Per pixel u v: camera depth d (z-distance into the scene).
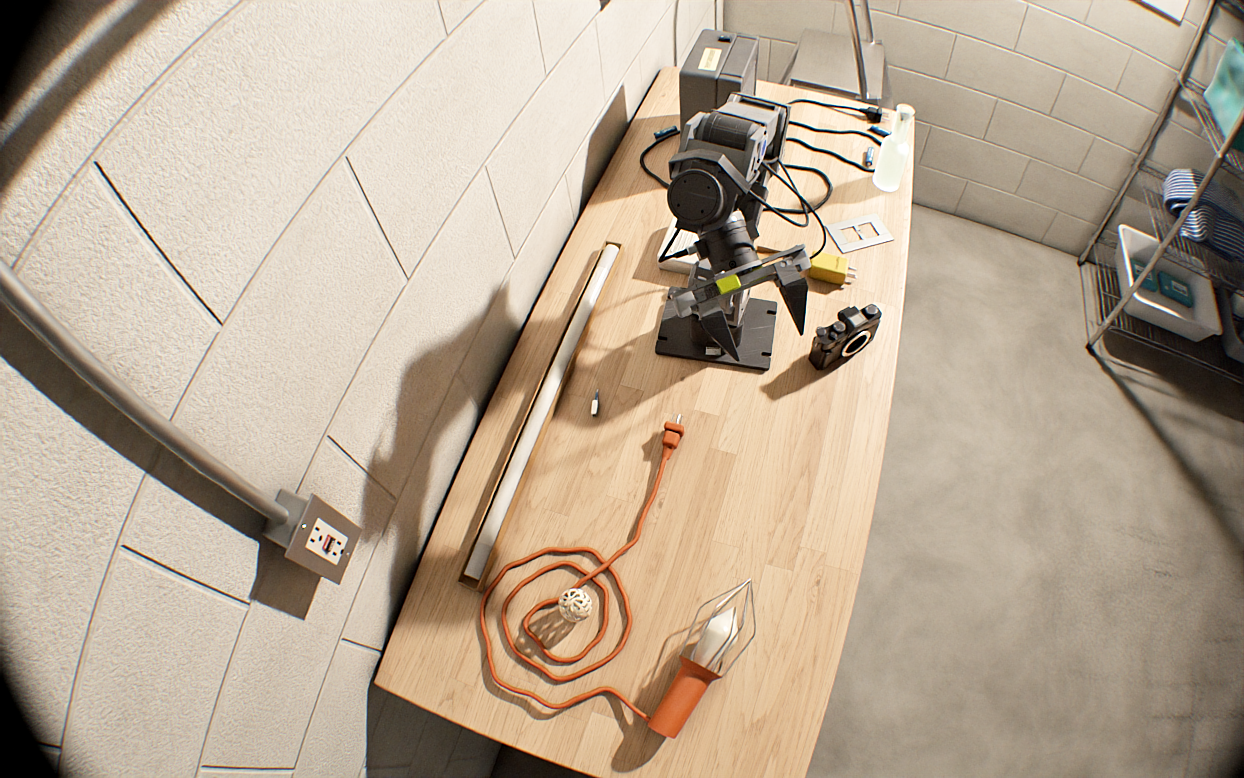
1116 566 1.614
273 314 0.507
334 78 0.488
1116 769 1.280
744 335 1.025
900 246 1.116
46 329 0.251
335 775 0.715
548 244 1.099
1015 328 2.070
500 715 0.766
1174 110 1.465
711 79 1.045
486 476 0.939
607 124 1.211
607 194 1.207
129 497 0.366
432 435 0.864
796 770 0.712
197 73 0.337
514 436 0.969
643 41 1.268
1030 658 1.519
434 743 1.064
